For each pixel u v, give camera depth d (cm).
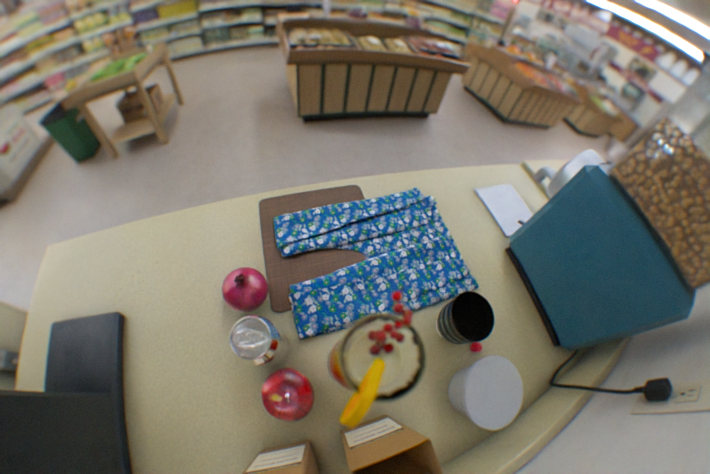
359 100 210.4
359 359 18.9
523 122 297.0
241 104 234.4
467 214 57.4
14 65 152.7
